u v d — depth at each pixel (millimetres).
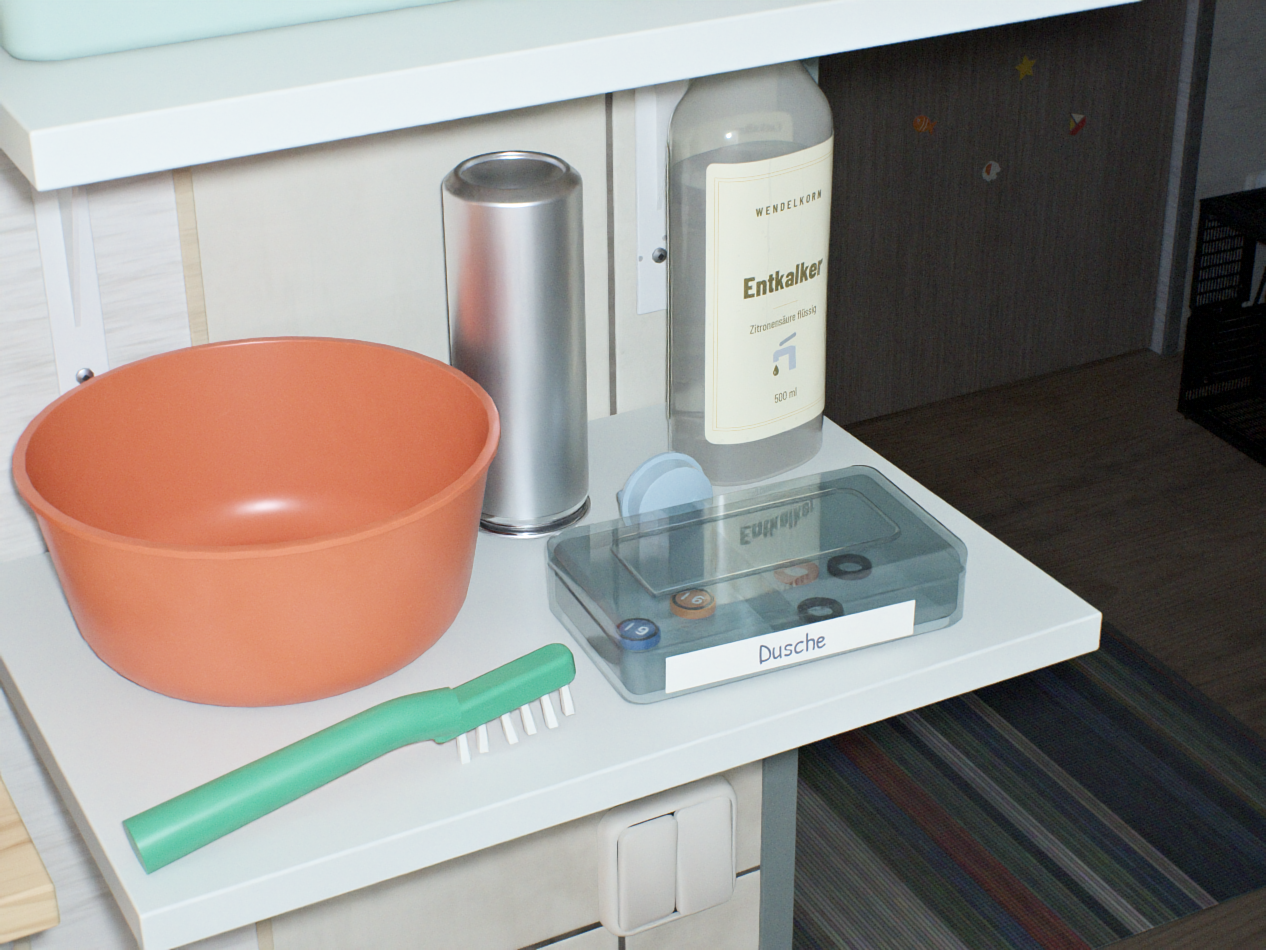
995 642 880
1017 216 4006
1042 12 759
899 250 3908
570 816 806
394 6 706
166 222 918
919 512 975
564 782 799
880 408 4037
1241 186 4202
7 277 895
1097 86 3971
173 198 915
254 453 950
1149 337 4292
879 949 2733
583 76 684
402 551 810
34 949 1034
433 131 960
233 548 779
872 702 856
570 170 909
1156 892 2825
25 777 994
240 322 954
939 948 2733
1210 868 2867
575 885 1182
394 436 937
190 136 631
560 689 819
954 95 3826
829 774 3062
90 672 866
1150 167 4112
